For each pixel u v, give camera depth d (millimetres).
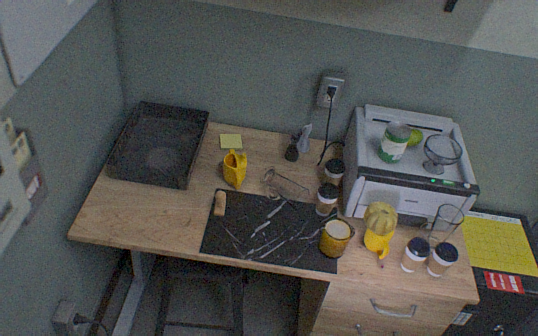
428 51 1473
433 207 1414
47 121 1173
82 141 1412
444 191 1364
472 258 1718
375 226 1287
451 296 1329
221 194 1387
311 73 1569
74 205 1432
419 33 1435
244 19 1461
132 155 1562
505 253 1756
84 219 1354
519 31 1400
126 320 1876
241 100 1674
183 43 1540
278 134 1747
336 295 1421
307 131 1629
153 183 1473
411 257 1311
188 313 1975
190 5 1447
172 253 1321
